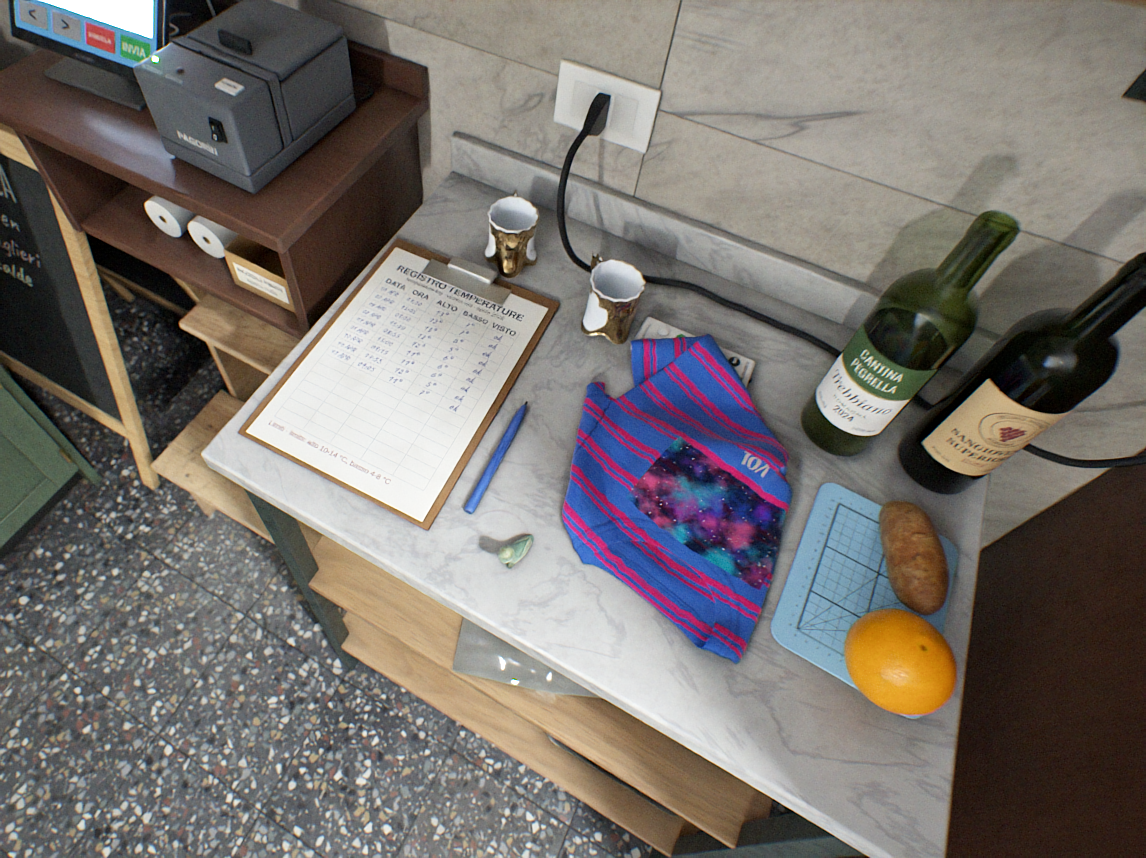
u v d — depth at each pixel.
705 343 0.794
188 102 0.749
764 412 0.781
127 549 1.579
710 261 0.888
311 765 1.344
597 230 0.942
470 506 0.696
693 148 0.808
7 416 1.345
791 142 0.746
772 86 0.714
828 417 0.718
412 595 1.026
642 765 0.907
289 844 1.272
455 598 0.652
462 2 0.823
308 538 1.350
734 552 0.669
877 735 0.595
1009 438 0.632
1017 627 0.871
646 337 0.821
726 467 0.704
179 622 1.491
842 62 0.667
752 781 0.584
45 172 1.021
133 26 0.851
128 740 1.361
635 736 0.927
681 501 0.696
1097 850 0.633
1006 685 0.843
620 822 1.155
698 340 0.798
